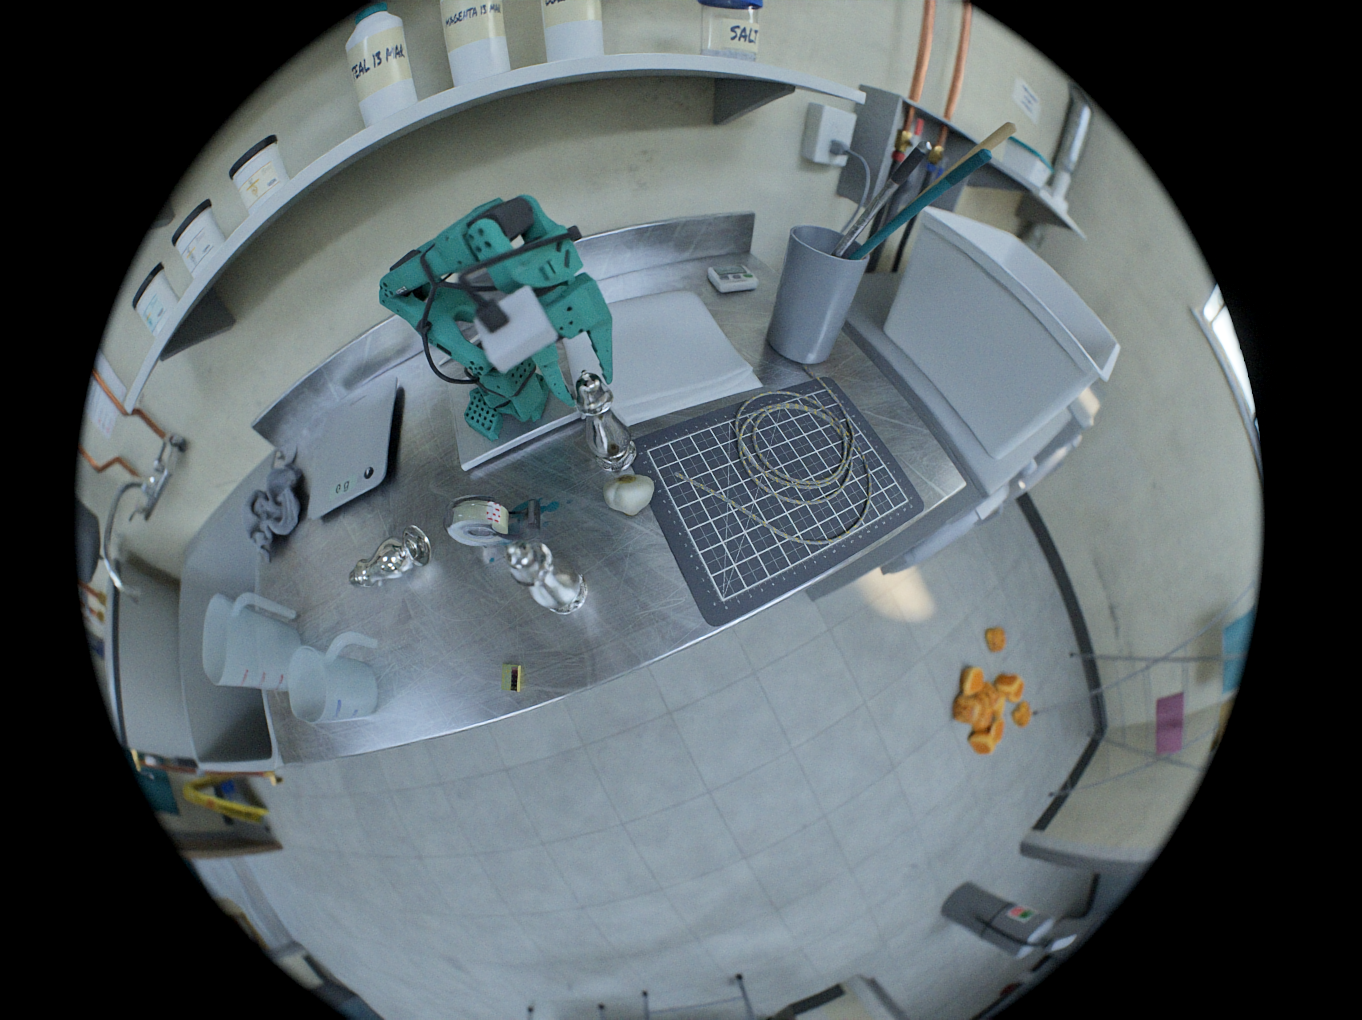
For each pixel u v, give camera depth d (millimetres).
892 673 1078
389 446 412
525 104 230
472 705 289
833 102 300
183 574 311
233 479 390
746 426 408
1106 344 304
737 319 494
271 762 213
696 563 344
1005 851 637
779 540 353
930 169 404
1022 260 415
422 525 364
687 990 532
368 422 411
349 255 287
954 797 839
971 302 340
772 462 389
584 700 1071
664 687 1090
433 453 404
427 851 774
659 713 1056
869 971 469
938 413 469
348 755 249
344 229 249
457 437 392
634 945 663
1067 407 530
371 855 702
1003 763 857
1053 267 632
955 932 463
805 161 429
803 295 363
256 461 416
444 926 599
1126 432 596
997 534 1280
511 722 1030
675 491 375
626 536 359
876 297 596
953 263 329
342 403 458
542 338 165
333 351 393
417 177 254
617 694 1081
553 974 549
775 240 599
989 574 1205
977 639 1098
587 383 281
